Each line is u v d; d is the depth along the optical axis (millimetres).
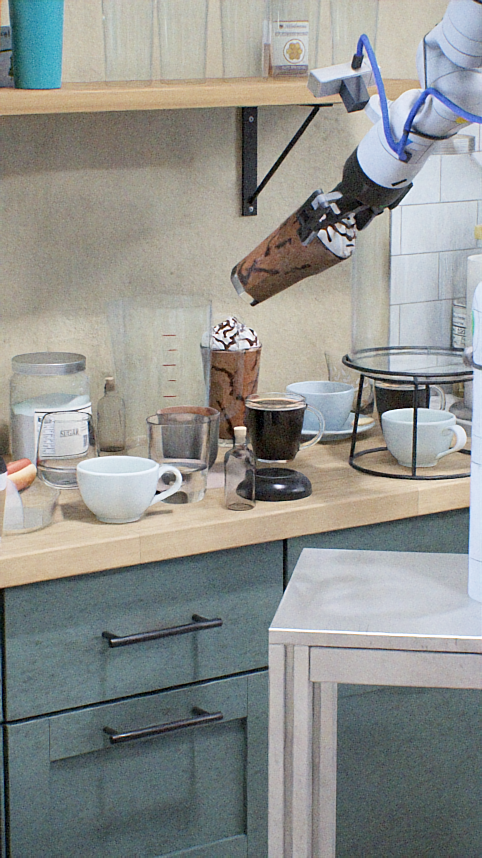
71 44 2910
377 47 3200
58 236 2949
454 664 2091
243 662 2684
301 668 2111
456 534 2848
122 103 2717
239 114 3082
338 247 2598
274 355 3190
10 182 2893
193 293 3090
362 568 2323
